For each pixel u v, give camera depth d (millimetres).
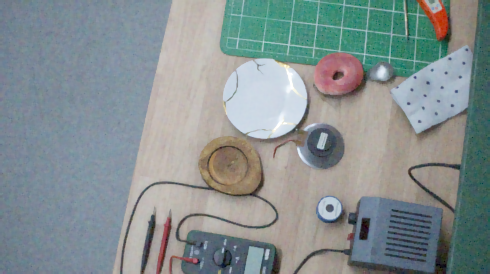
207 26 1649
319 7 1653
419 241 1453
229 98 1597
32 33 2610
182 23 1651
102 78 2570
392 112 1602
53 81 2570
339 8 1652
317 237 1545
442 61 1608
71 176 2495
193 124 1600
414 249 1450
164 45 1640
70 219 2463
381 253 1449
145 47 2594
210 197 1565
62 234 2452
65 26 2614
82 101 2553
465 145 933
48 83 2568
